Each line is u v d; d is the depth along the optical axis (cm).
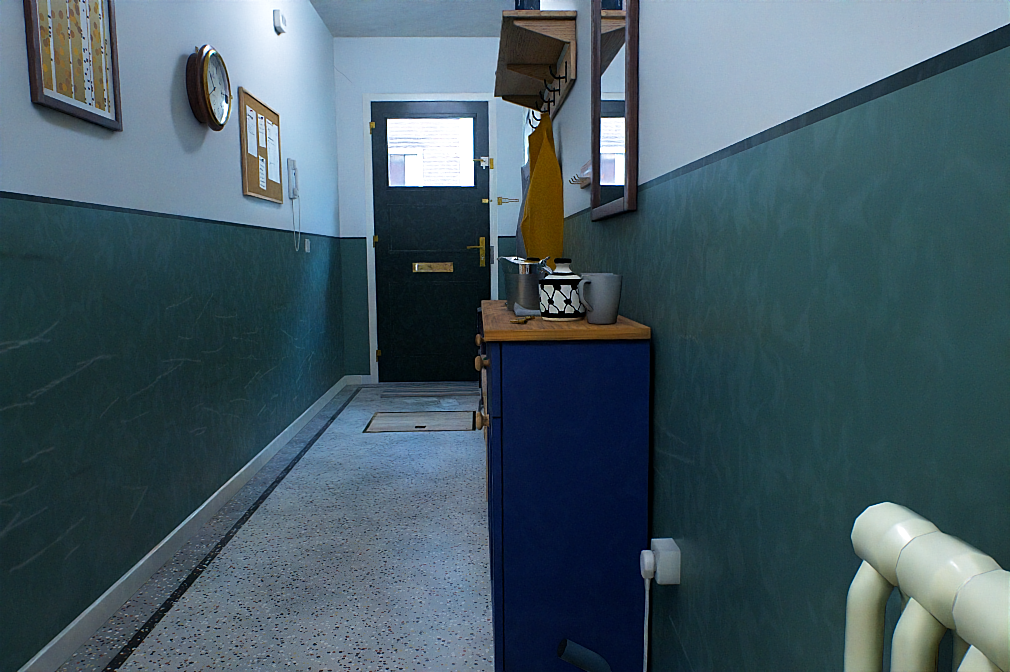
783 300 88.1
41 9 178.4
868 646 53.5
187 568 239.5
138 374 229.3
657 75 147.6
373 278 575.8
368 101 560.9
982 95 53.1
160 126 247.9
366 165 566.1
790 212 85.8
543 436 150.5
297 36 441.8
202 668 181.0
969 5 54.4
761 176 94.4
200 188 283.1
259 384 355.8
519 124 566.0
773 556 92.2
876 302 67.6
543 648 155.5
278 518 284.7
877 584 53.1
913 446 62.1
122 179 220.7
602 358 149.1
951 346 57.0
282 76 406.1
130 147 226.1
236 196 325.5
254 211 351.6
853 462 72.1
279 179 391.4
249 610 210.6
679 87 131.9
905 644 47.7
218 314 300.8
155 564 236.4
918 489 61.5
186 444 266.2
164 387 248.2
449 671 178.7
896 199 64.1
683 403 131.8
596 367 149.2
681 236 131.7
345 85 558.4
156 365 242.2
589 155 237.1
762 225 94.3
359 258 573.1
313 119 482.5
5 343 165.0
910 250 62.2
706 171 116.9
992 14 52.0
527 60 319.8
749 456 99.9
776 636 91.5
